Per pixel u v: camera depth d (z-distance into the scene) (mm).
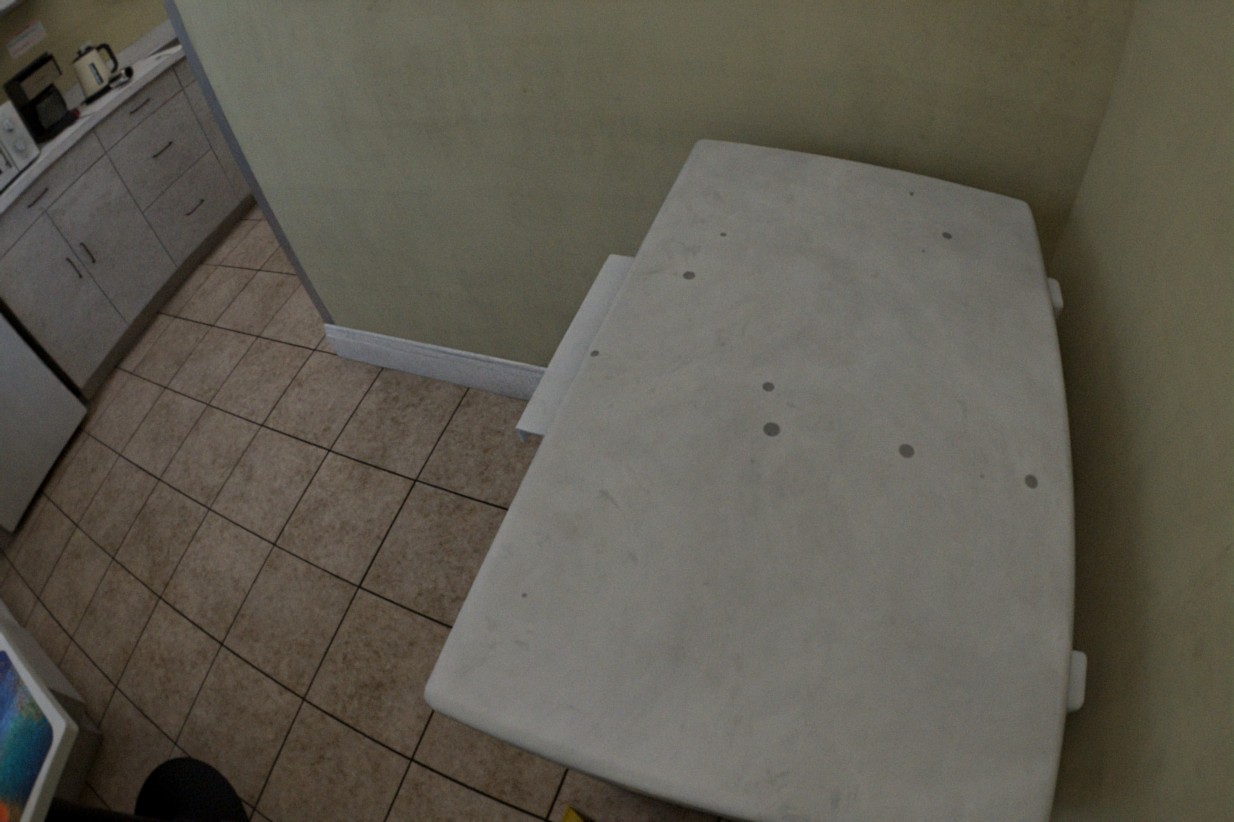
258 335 1973
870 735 352
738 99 810
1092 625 474
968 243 617
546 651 416
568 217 1109
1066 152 655
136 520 1553
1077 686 358
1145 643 369
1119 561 456
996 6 551
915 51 650
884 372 525
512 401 1655
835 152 821
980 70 629
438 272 1364
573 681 401
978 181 757
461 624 434
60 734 470
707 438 506
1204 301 367
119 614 1358
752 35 721
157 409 1832
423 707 1192
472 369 1617
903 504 449
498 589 447
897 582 413
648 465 497
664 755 364
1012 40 576
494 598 443
